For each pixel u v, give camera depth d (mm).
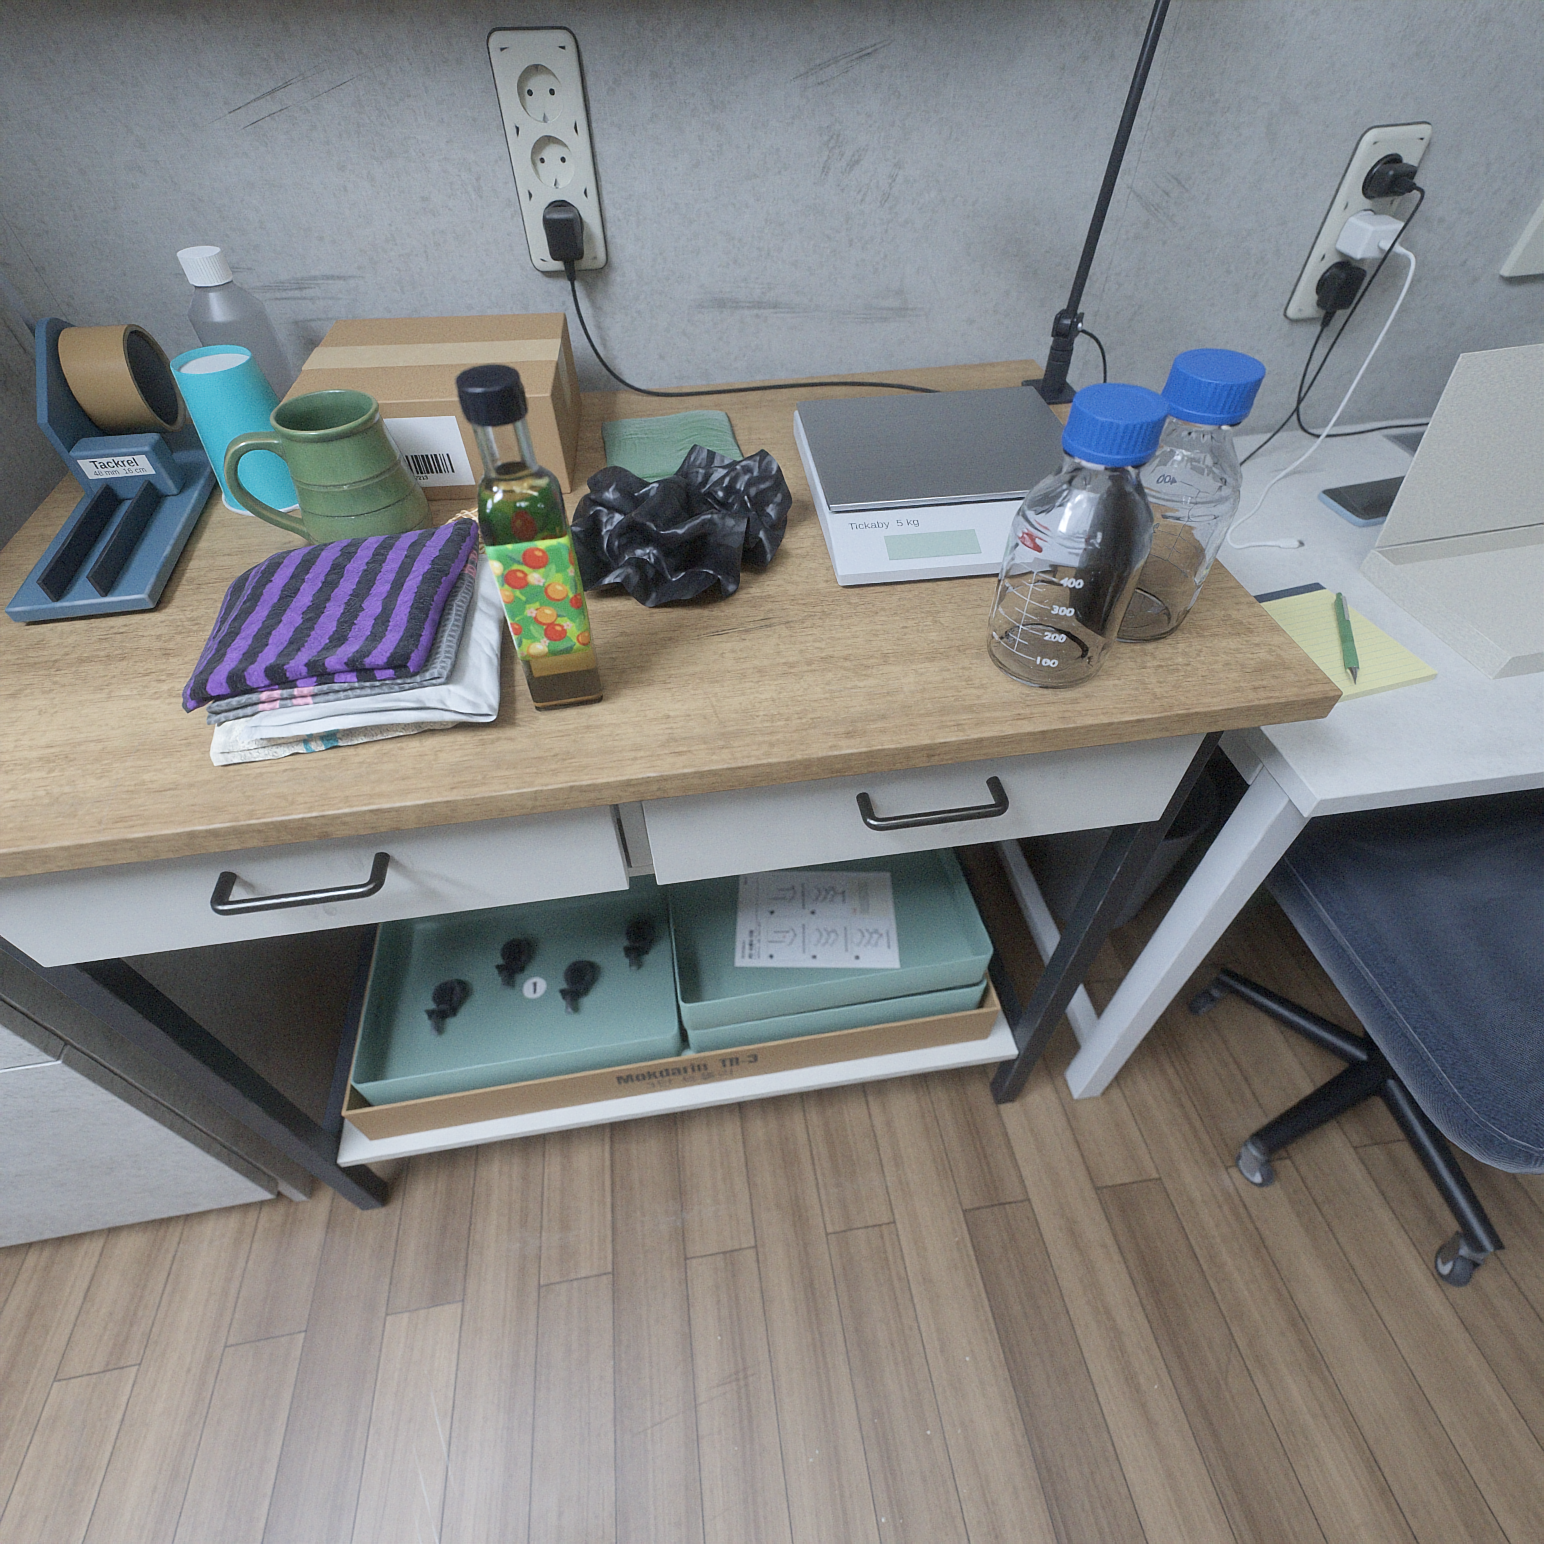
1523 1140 756
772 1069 1059
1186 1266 1081
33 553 694
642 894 1200
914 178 821
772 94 757
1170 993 977
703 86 746
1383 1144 1182
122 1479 956
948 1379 1003
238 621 565
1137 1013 1008
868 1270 1078
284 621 558
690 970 1040
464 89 724
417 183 766
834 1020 1026
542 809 529
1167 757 625
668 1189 1146
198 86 701
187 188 747
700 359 913
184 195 750
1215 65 795
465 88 724
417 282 821
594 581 643
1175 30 771
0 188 731
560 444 723
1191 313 961
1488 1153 767
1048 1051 1273
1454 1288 1066
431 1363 1019
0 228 750
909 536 659
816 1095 1230
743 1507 929
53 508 743
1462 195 917
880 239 855
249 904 541
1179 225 891
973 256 880
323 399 648
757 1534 915
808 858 651
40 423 666
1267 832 742
